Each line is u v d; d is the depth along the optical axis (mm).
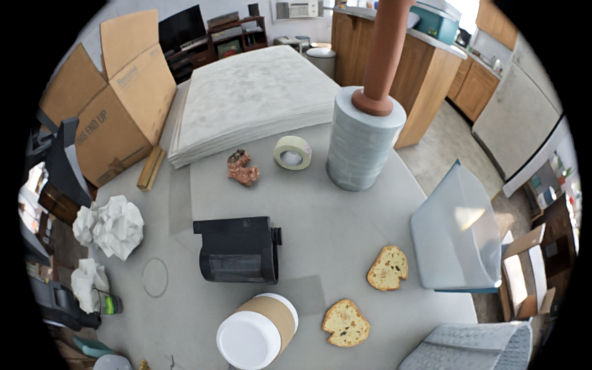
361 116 162
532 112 429
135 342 158
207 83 396
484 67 819
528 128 567
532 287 578
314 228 245
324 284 213
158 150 302
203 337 180
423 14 392
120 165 298
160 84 344
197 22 1265
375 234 238
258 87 353
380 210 253
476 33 706
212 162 303
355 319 188
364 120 159
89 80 95
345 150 204
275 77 374
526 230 874
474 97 1205
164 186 286
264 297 168
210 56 1682
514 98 592
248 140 319
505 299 582
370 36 850
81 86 87
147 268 219
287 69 395
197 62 1671
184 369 153
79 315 103
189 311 196
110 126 208
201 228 181
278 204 262
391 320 187
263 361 92
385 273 210
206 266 175
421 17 419
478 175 1172
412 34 492
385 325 184
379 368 157
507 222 947
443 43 446
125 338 156
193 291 209
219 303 203
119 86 170
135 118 243
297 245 236
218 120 305
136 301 192
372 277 209
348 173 233
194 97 364
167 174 299
